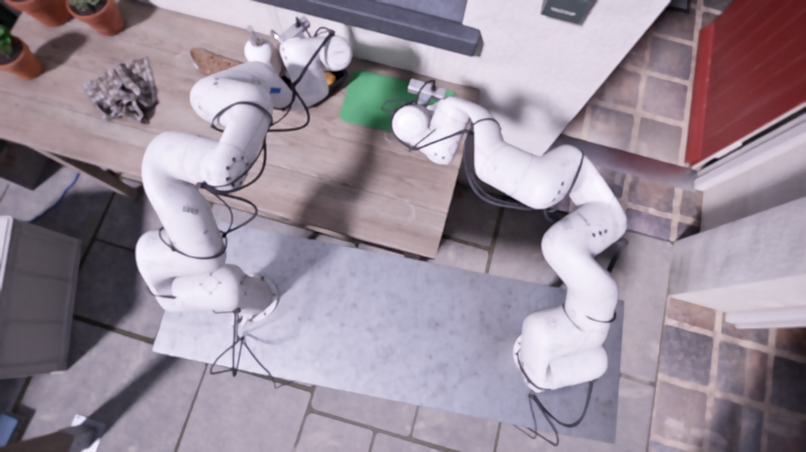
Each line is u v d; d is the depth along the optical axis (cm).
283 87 89.8
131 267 208.7
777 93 179.2
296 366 116.8
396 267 124.2
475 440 193.6
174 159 75.3
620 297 211.2
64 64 140.3
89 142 133.7
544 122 149.3
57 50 141.4
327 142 135.7
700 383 202.5
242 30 145.0
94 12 133.4
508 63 126.5
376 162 134.5
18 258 172.5
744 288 170.9
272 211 129.8
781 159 180.4
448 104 91.7
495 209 220.7
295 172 133.0
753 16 208.5
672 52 247.3
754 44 202.3
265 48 130.0
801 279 146.2
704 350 206.3
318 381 116.0
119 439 189.8
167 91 139.0
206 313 119.7
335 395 196.8
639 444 194.9
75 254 207.1
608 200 79.0
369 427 194.1
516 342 118.9
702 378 203.1
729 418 198.9
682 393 201.2
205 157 73.1
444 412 196.2
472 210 220.2
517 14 107.8
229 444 190.6
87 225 213.2
